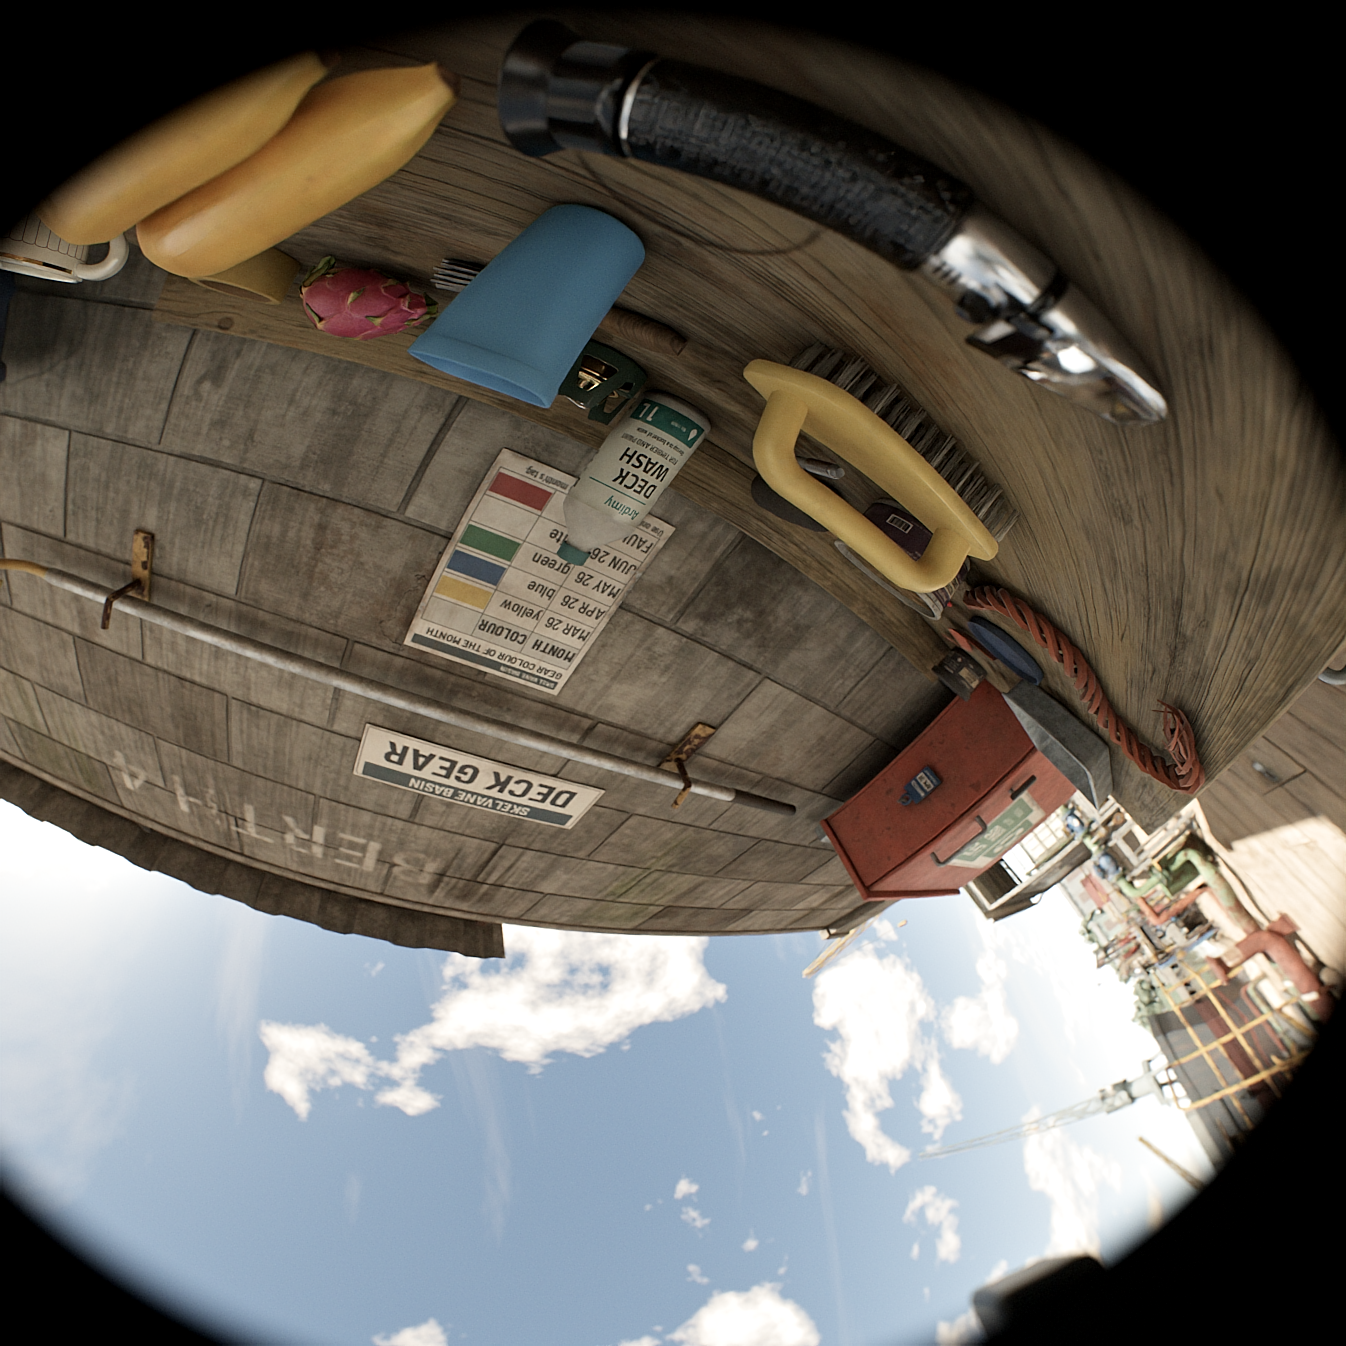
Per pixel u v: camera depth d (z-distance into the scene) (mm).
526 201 79
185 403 313
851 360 123
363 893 1132
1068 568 140
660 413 343
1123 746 200
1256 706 55
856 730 961
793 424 149
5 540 292
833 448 178
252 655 547
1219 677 72
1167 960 1870
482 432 470
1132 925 3065
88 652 501
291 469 439
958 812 728
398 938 1258
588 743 858
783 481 166
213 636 510
